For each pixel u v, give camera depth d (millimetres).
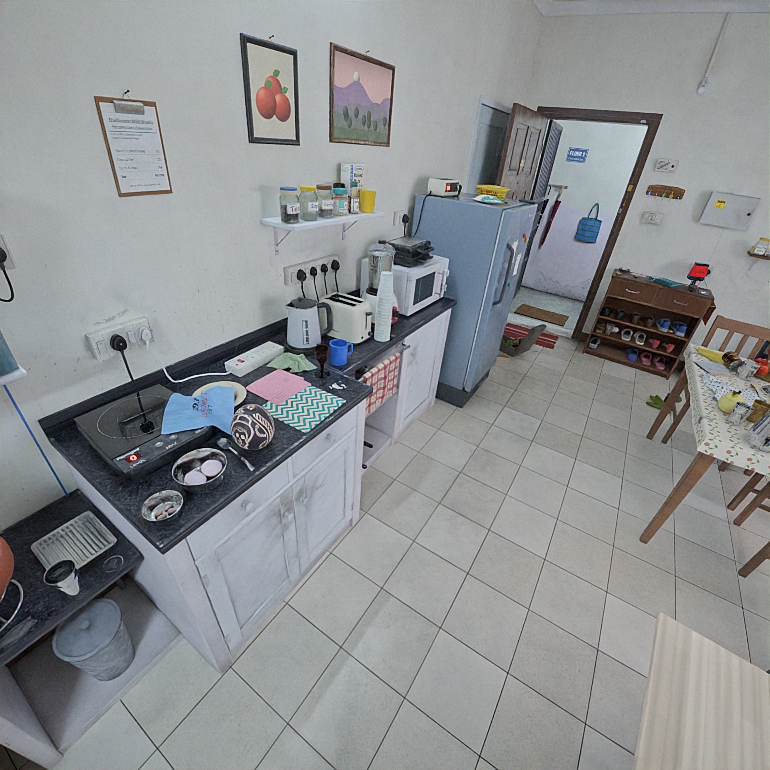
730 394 1710
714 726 728
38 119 867
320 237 1855
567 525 2049
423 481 2250
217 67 1167
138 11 946
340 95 1620
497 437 2648
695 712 748
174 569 962
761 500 1989
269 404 1359
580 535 1999
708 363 2153
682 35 2743
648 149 3158
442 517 2039
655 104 3009
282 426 1268
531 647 1516
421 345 2303
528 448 2574
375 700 1331
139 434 1092
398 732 1257
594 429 2810
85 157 974
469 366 2692
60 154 928
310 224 1497
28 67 817
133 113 1020
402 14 1757
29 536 1104
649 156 3177
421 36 1931
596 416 2955
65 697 1216
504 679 1413
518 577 1774
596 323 3986
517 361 3642
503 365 3551
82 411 1191
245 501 1112
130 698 1269
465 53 2343
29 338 1013
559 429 2778
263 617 1503
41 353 1050
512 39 2822
